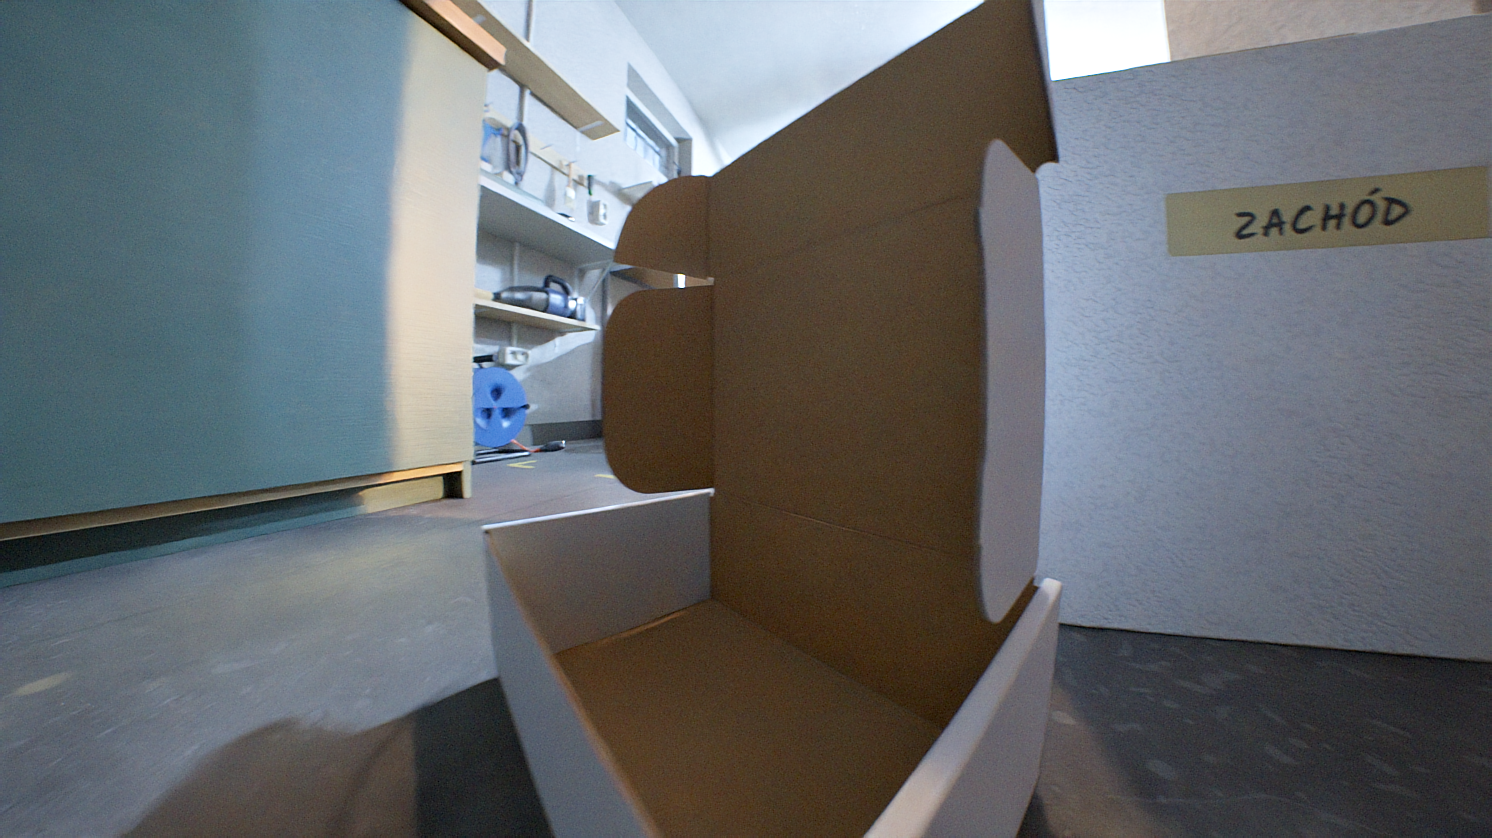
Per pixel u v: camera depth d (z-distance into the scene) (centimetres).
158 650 22.8
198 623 26.4
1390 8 28.5
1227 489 25.2
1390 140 20.9
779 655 27.4
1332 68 21.9
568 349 173.5
